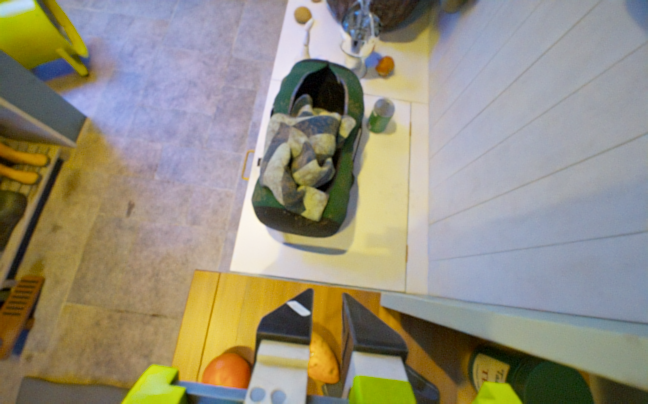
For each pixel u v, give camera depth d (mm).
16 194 1148
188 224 1300
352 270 823
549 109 467
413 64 1069
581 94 407
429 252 850
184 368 360
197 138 1429
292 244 831
